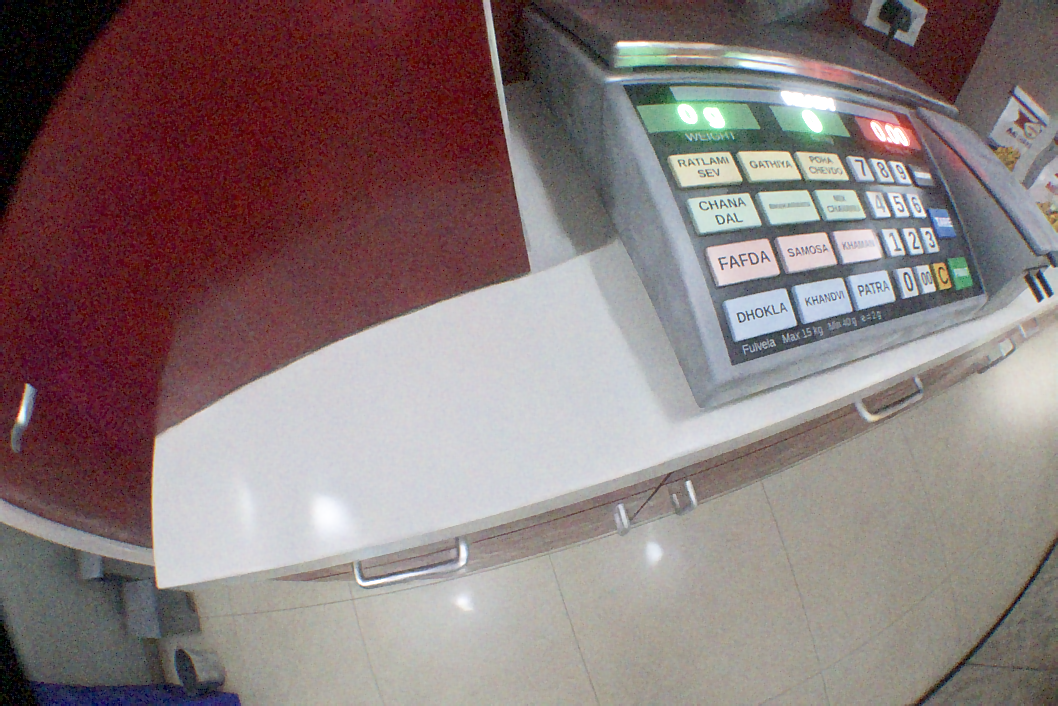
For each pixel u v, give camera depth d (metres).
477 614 0.937
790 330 0.169
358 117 0.108
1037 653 0.469
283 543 0.183
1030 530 0.933
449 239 0.190
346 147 0.118
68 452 0.170
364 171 0.132
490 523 0.215
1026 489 0.996
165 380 0.164
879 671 0.837
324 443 0.204
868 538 0.985
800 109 0.171
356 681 0.849
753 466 0.601
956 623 0.856
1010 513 0.969
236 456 0.200
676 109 0.163
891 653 0.853
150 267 0.099
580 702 0.859
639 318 0.229
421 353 0.222
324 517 0.189
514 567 0.982
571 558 0.991
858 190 0.175
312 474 0.197
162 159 0.064
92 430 0.187
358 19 0.070
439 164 0.146
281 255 0.148
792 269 0.166
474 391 0.214
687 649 0.905
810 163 0.168
